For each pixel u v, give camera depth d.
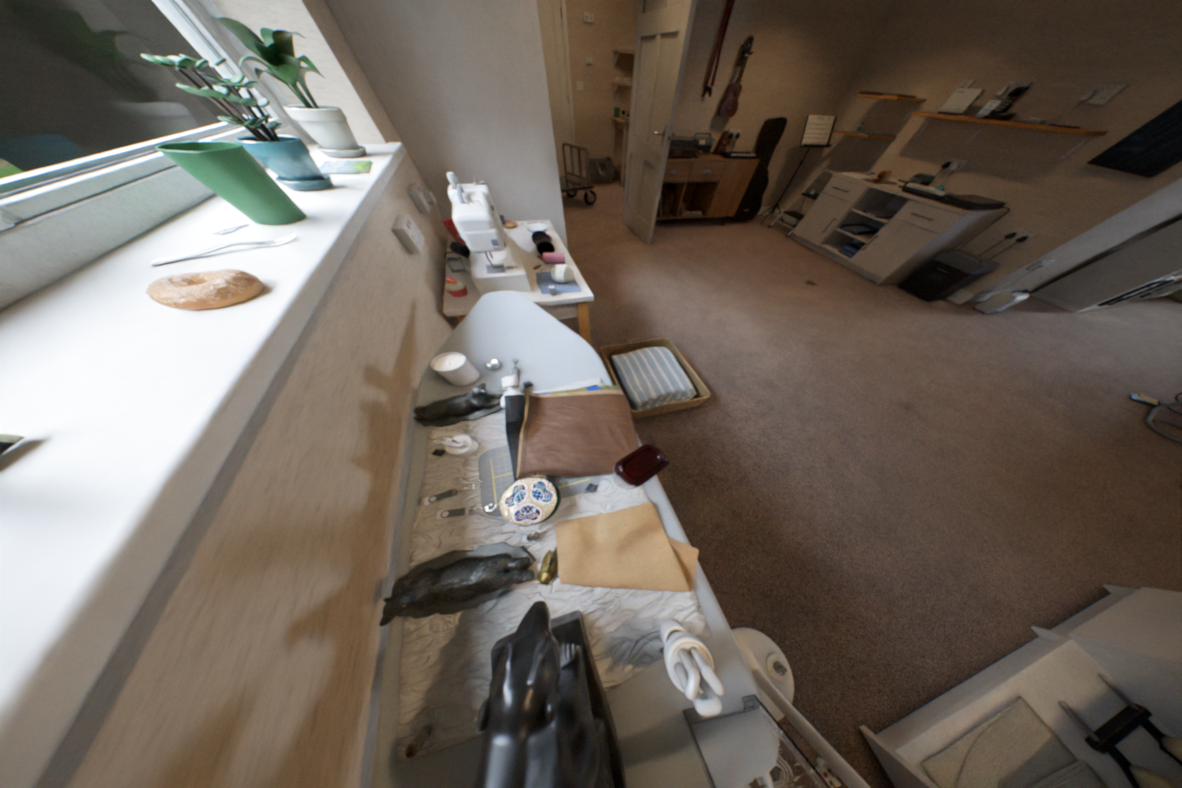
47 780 0.137
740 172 2.816
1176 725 0.725
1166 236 1.966
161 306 0.293
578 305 1.005
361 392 0.434
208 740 0.188
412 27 0.847
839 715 0.783
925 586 1.000
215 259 0.362
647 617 0.307
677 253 2.806
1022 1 1.746
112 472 0.179
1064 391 1.729
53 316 0.274
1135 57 1.501
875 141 2.601
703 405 1.507
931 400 1.619
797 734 0.756
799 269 2.703
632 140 2.530
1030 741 0.696
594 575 0.322
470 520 0.363
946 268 2.222
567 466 0.413
